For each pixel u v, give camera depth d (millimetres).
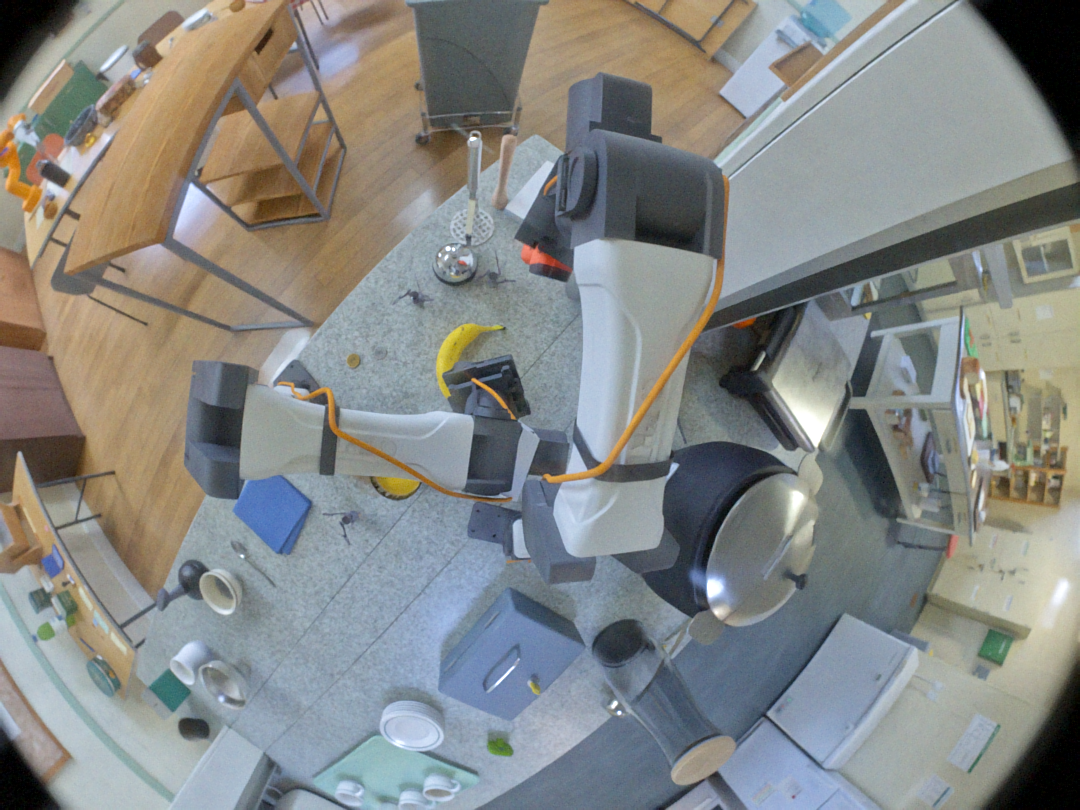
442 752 626
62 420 970
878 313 1995
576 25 1597
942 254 148
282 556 582
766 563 420
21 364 699
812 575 1872
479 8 696
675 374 173
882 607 2123
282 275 1387
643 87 157
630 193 137
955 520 1340
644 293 154
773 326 645
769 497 426
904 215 151
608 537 202
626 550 208
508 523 628
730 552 417
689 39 1667
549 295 656
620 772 1682
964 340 1050
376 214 1451
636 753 1693
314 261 1411
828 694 1513
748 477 451
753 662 1811
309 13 1283
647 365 167
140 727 560
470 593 638
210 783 323
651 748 1709
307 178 1157
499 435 312
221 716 530
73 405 1115
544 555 218
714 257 152
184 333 1298
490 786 644
